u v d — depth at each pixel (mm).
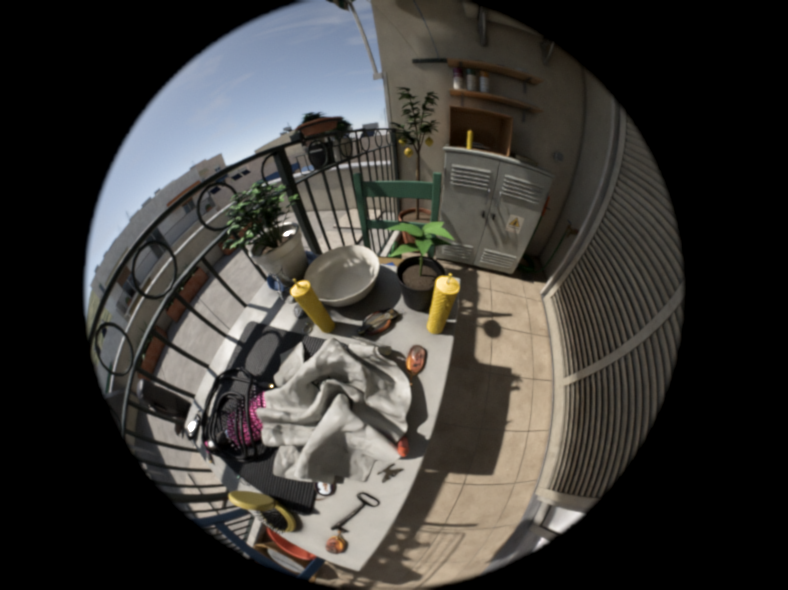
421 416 213
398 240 1667
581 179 572
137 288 98
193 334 1164
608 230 362
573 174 645
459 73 459
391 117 905
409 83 679
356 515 107
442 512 351
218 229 278
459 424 682
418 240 227
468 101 668
